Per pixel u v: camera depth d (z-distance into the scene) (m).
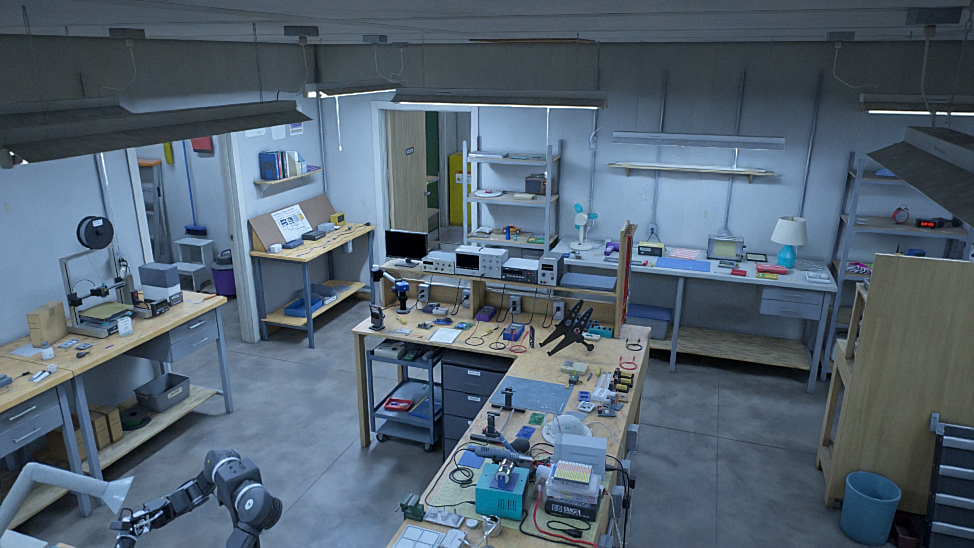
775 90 5.129
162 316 4.198
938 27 2.727
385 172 6.563
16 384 3.324
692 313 5.871
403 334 4.029
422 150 7.357
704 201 5.553
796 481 4.020
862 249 5.251
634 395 3.407
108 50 4.230
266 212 5.919
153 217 7.412
